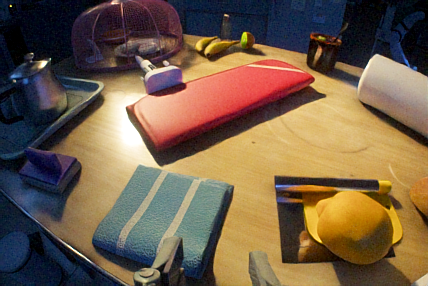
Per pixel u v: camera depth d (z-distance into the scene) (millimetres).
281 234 276
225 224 289
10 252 665
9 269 622
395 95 416
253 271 151
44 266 764
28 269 681
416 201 276
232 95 460
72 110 436
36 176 309
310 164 366
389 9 1451
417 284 192
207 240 263
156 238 253
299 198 316
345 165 364
